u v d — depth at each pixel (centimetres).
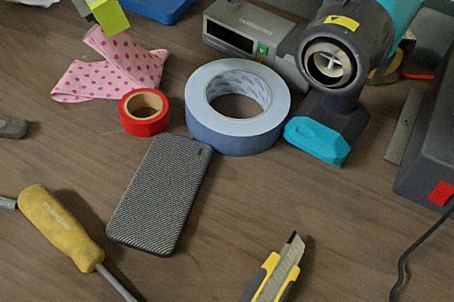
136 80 47.8
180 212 39.8
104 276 36.2
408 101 53.4
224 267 38.6
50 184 42.1
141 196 40.4
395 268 40.0
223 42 54.6
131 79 47.6
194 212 41.7
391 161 47.3
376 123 51.0
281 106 46.1
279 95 47.1
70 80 49.3
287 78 52.3
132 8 58.9
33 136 45.5
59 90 48.1
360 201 44.1
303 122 44.6
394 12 29.1
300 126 44.6
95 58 53.5
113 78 51.0
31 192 38.3
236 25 51.9
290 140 45.0
